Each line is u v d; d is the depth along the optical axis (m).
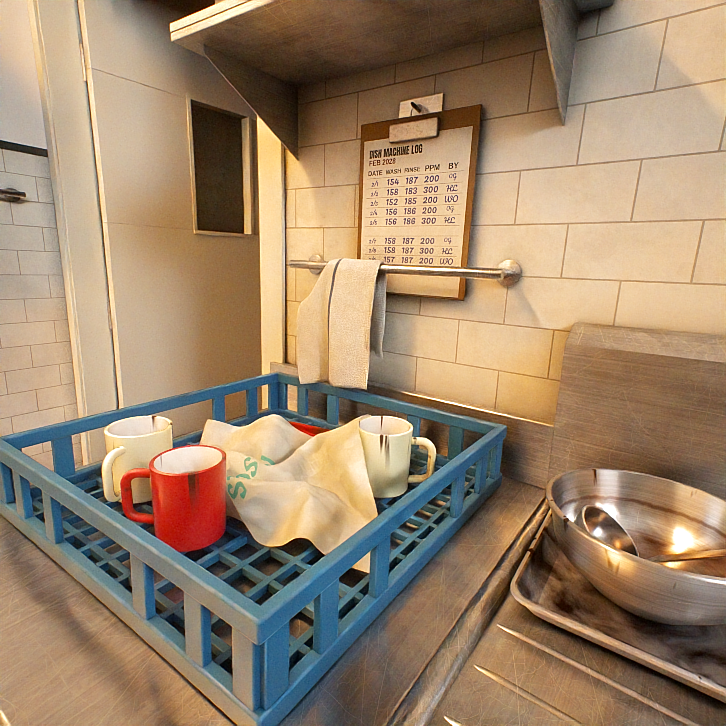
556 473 0.677
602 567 0.437
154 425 0.665
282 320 1.016
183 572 0.361
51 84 1.458
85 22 1.468
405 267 0.749
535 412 0.732
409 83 0.769
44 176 1.518
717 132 0.558
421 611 0.463
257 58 0.777
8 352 1.513
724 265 0.572
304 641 0.406
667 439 0.590
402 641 0.427
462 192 0.726
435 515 0.609
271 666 0.334
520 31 0.662
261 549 0.528
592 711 0.374
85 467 0.744
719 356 0.553
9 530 0.577
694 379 0.563
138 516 0.539
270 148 0.955
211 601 0.343
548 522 0.584
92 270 1.626
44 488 0.505
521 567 0.496
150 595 0.413
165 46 1.647
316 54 0.752
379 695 0.375
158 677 0.386
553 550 0.560
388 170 0.796
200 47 0.748
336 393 0.883
